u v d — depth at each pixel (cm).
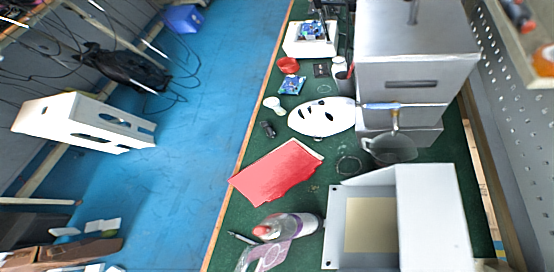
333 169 50.4
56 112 106.7
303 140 54.7
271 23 212.3
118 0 195.9
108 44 188.1
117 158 143.0
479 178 108.1
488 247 41.3
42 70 150.6
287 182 48.3
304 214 38.3
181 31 207.3
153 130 150.3
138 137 137.4
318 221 42.0
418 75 25.3
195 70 182.8
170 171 136.8
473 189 46.9
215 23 216.0
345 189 47.3
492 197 44.5
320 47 64.3
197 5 230.6
